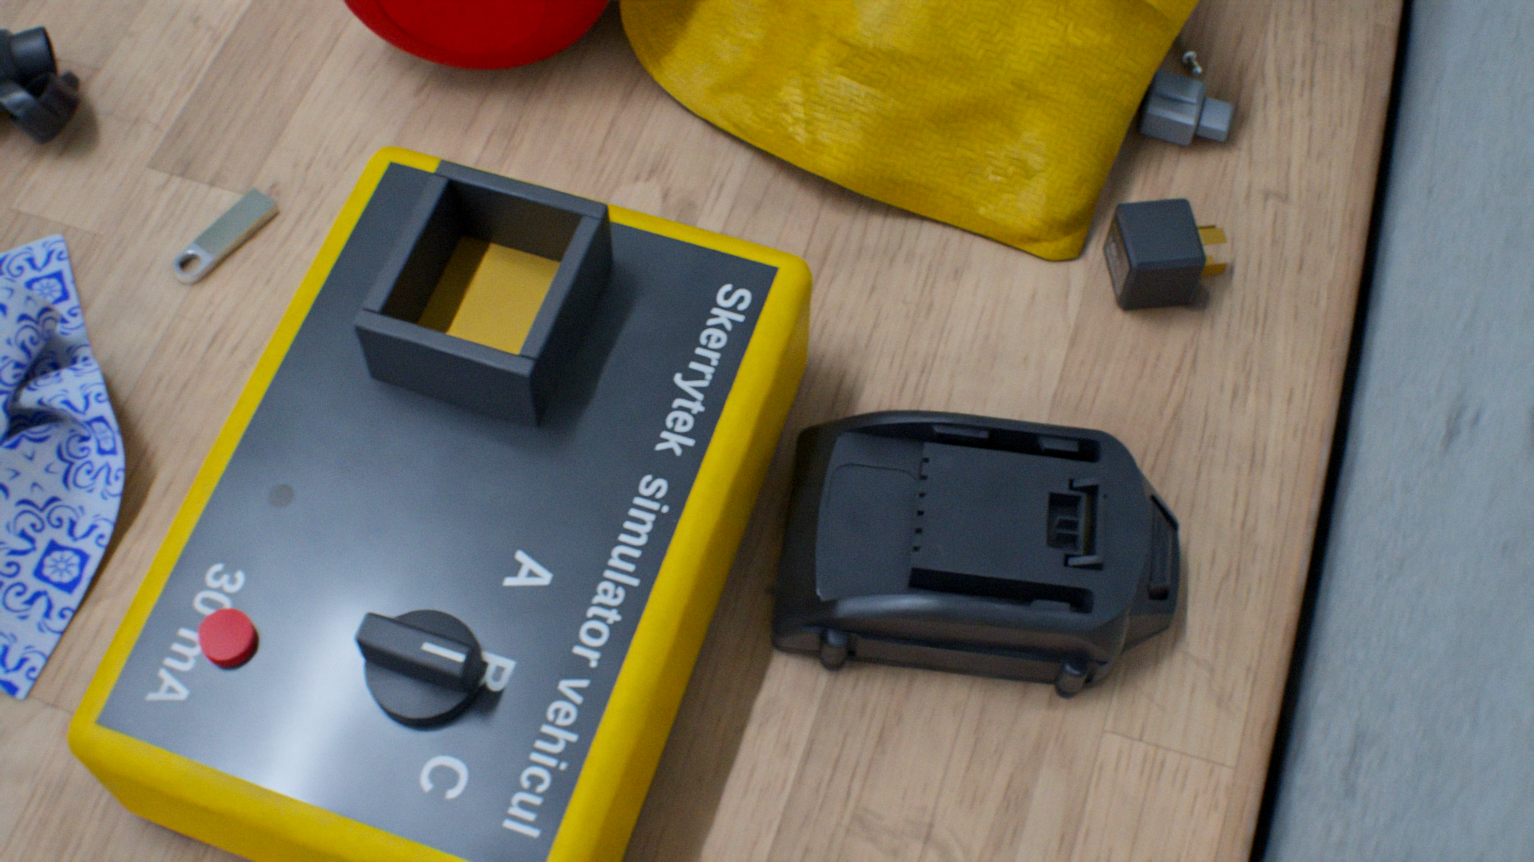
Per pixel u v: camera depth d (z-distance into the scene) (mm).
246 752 462
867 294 611
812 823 517
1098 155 615
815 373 595
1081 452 546
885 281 614
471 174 522
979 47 603
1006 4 602
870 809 520
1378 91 664
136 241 618
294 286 609
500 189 519
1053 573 516
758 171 637
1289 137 651
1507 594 368
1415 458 498
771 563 560
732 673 541
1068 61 604
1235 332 606
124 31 668
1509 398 411
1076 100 608
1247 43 674
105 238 618
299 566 489
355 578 488
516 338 528
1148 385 595
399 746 464
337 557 491
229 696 470
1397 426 536
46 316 574
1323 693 531
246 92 653
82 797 515
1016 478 532
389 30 625
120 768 462
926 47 603
